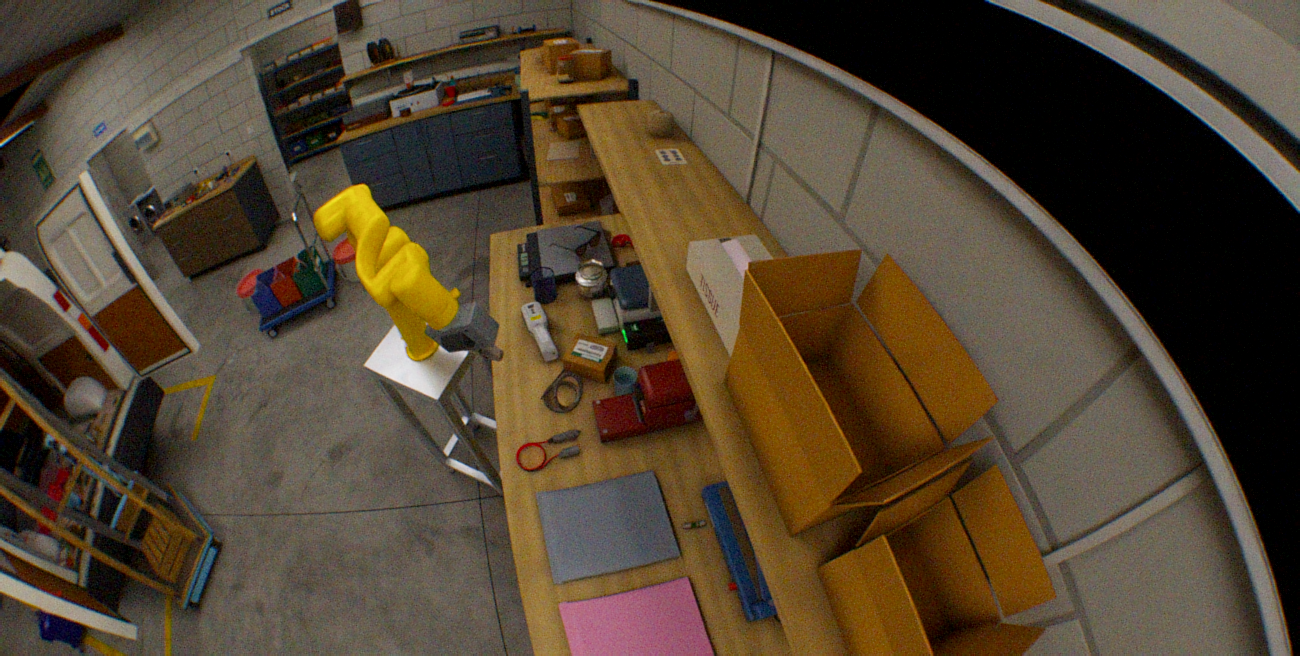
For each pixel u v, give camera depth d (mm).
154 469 1429
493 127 3156
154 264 3095
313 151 4567
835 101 545
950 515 368
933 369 419
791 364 379
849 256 497
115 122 1326
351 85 2758
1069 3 146
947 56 280
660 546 903
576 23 2866
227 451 1708
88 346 873
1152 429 167
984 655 229
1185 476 121
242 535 1398
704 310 689
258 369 2160
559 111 2219
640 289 1271
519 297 1431
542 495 979
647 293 1261
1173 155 99
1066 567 246
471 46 2997
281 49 3411
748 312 460
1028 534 266
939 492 352
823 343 594
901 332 465
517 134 3355
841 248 636
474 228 3205
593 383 1216
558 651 731
